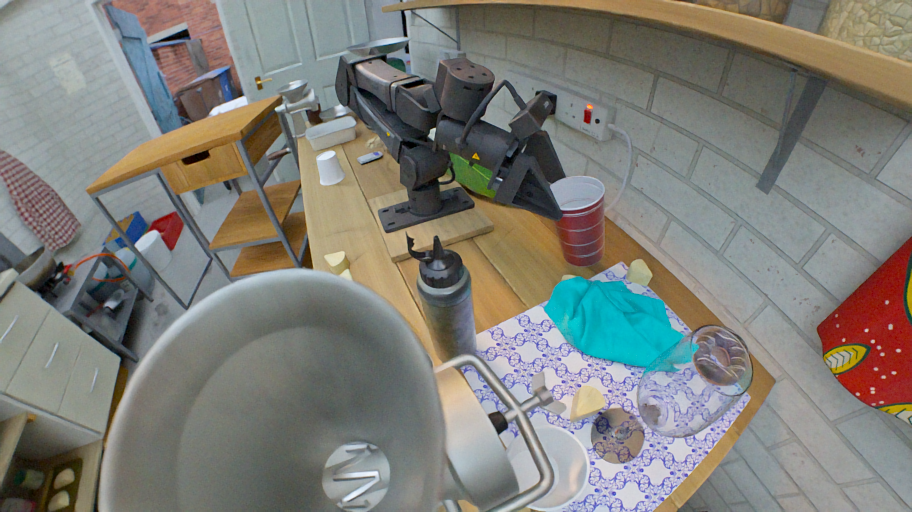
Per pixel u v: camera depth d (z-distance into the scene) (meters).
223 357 0.125
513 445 0.263
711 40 0.279
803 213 0.256
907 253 0.136
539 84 0.610
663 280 0.497
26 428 0.577
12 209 0.872
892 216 0.158
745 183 0.325
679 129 0.395
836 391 0.241
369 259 0.561
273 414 0.146
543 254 0.553
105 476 0.056
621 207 0.583
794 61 0.113
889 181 0.153
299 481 0.145
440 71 0.348
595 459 0.310
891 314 0.152
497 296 0.493
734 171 0.335
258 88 1.685
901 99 0.069
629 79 0.437
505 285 0.507
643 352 0.378
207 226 2.203
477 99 0.347
